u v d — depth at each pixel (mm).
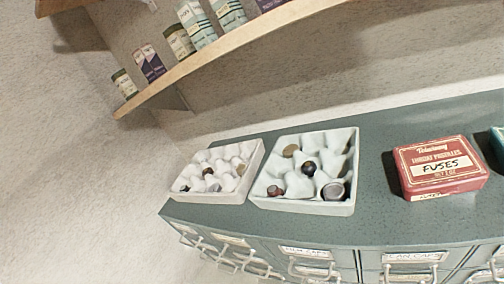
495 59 198
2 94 296
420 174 187
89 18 509
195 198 382
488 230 110
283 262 315
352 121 376
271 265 355
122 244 527
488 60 207
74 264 389
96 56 536
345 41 324
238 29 190
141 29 476
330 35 328
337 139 332
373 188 237
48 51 402
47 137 398
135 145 635
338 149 328
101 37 550
